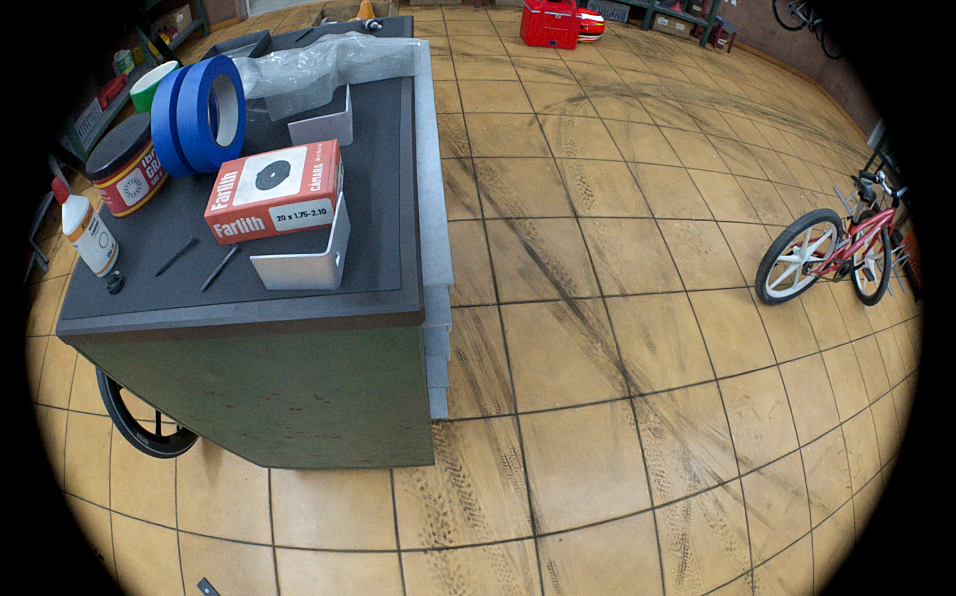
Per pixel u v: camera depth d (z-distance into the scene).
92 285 0.282
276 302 0.291
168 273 0.296
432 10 2.601
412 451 0.733
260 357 0.345
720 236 1.514
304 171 0.308
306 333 0.317
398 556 0.884
